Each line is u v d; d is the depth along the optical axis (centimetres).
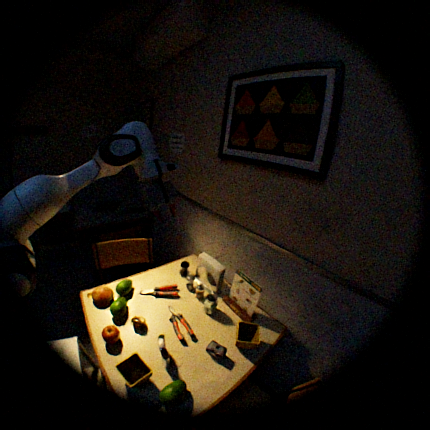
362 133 39.2
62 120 153.4
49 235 177.9
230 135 76.2
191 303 72.4
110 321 55.0
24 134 126.2
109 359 40.3
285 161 58.3
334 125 43.4
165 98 122.0
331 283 50.3
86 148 184.1
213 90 82.6
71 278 143.2
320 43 40.8
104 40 141.8
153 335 54.0
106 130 193.6
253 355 50.3
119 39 145.0
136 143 42.0
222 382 39.9
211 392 36.2
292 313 62.5
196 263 101.4
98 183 208.3
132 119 188.7
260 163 65.5
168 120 121.3
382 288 36.7
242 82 66.7
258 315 69.2
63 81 136.7
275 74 54.9
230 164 80.6
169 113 119.2
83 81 152.3
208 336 57.3
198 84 90.9
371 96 34.6
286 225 62.5
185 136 106.4
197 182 102.2
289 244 62.2
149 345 49.7
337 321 47.7
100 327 51.1
